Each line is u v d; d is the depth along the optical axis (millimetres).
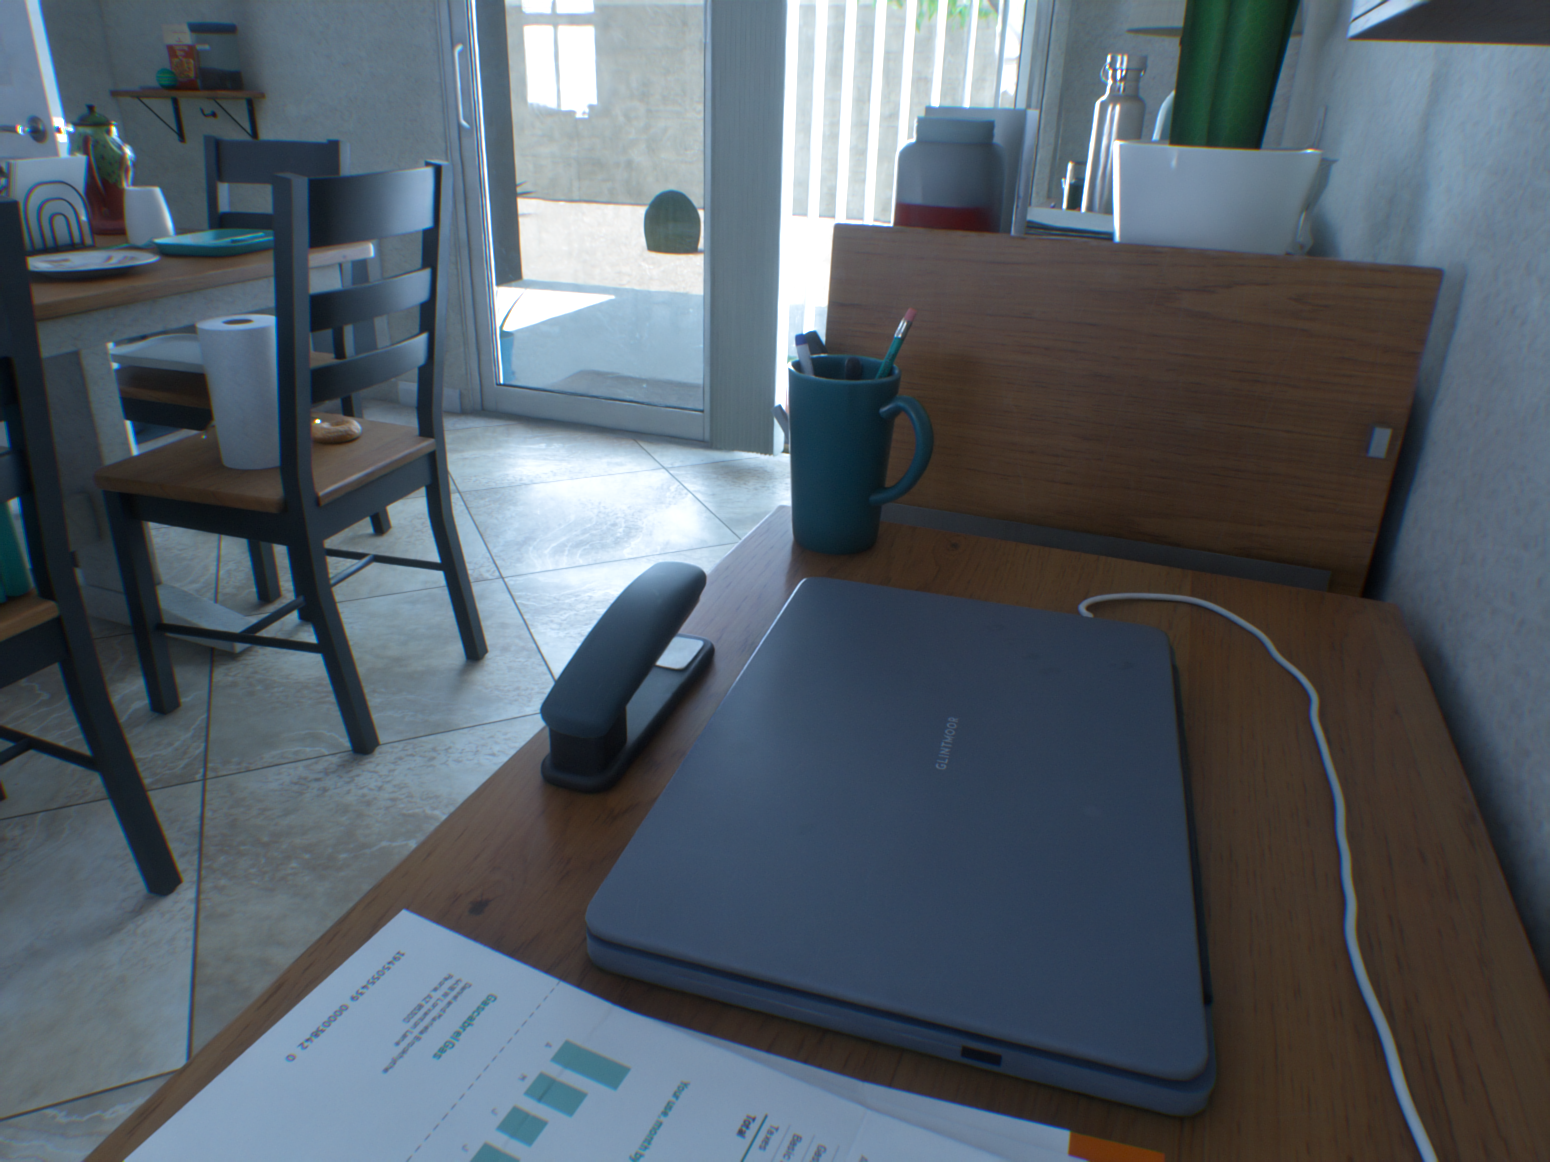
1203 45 842
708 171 3044
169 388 2160
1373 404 761
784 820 430
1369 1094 340
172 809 1633
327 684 1989
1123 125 1569
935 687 531
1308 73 2115
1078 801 447
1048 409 844
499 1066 335
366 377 1653
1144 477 834
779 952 364
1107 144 1586
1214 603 679
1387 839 462
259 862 1529
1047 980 355
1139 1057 327
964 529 896
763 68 2760
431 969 368
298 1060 331
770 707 509
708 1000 371
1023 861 411
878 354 880
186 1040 1238
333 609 1698
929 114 960
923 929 376
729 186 2898
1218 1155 319
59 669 2009
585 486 3016
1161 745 488
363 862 1536
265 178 2399
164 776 1710
